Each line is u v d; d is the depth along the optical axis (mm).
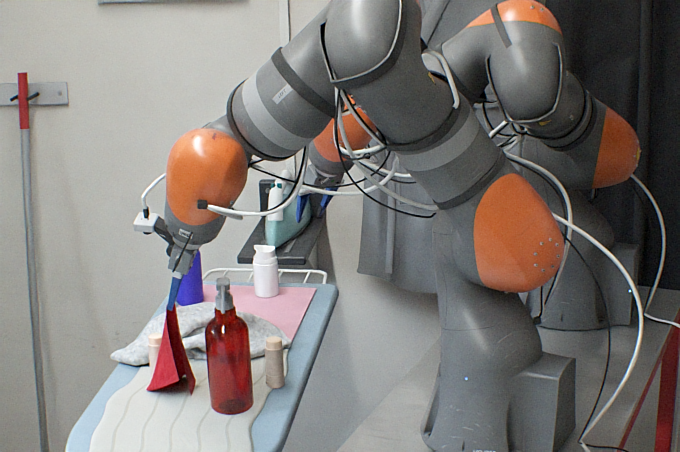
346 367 3243
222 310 1914
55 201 3202
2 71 3102
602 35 2778
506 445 1895
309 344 2322
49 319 3323
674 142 2829
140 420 2027
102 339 3319
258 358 2262
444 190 1759
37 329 3155
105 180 3162
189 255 1956
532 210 1777
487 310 1909
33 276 3129
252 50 2994
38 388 3182
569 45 2787
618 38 2772
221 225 1932
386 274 3031
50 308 3311
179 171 1827
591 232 2387
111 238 3215
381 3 1601
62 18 3033
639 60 2773
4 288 3312
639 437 3194
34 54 3075
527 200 1777
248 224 3147
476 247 1794
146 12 2998
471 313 1904
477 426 1899
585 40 2789
